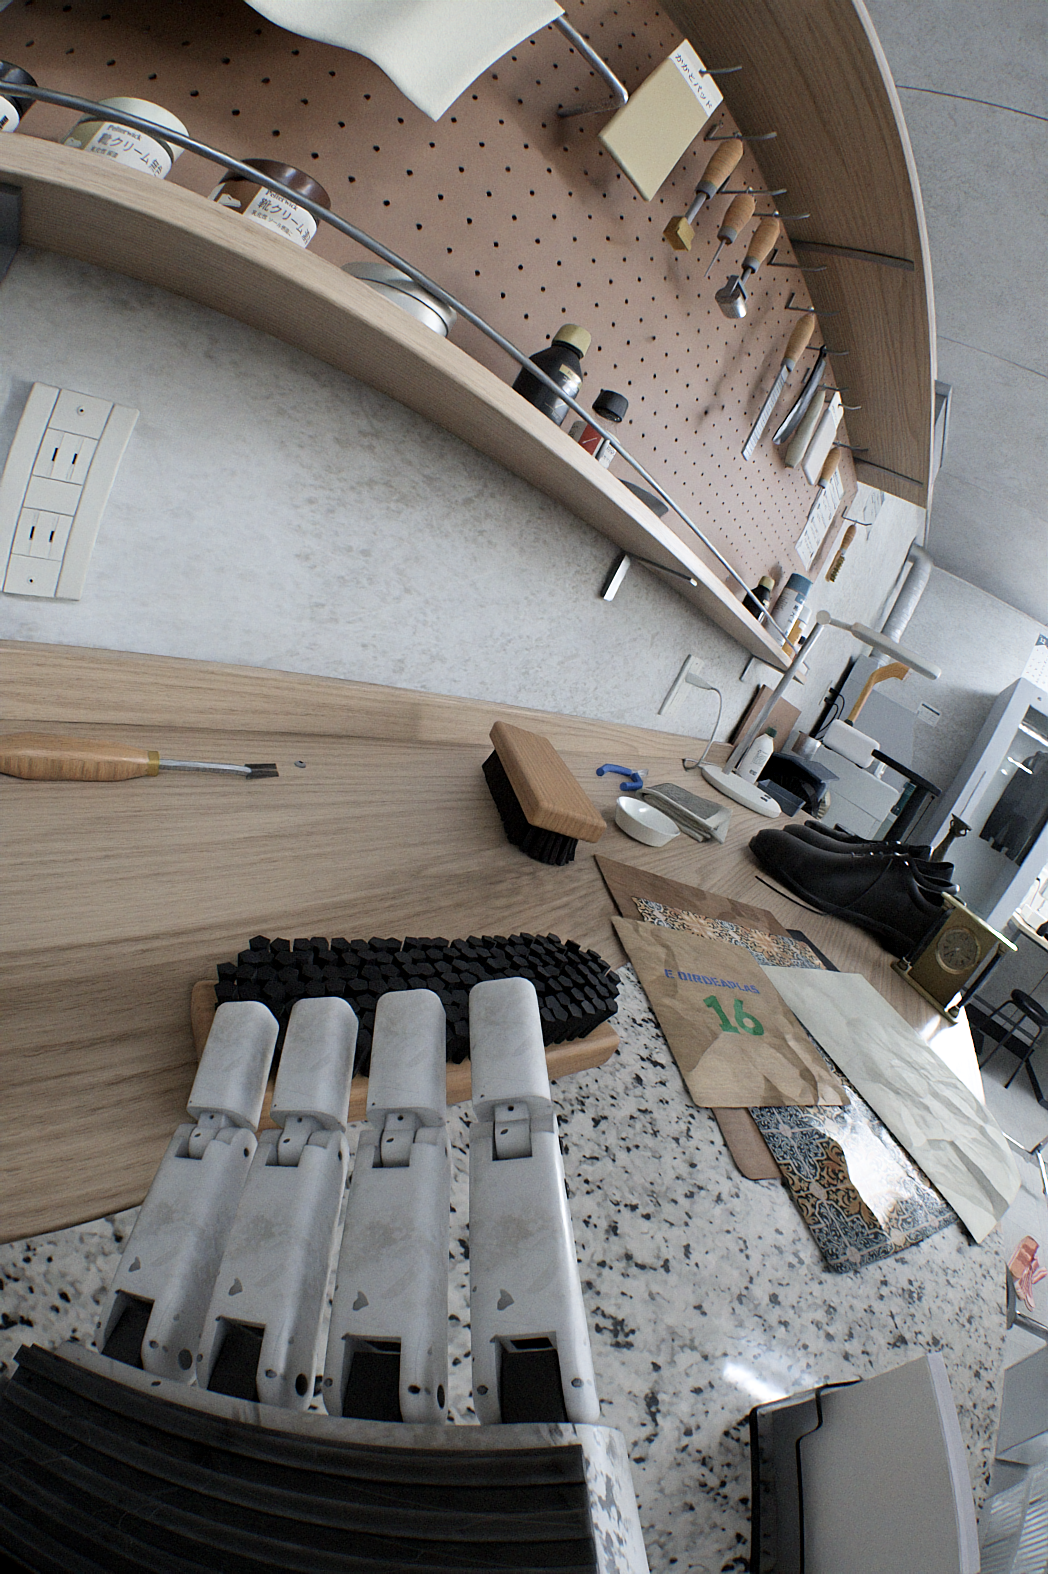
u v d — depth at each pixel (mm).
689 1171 195
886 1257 165
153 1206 62
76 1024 135
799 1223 179
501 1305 52
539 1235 62
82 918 173
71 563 247
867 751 1855
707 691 1135
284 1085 90
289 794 339
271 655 404
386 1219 65
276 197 145
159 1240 56
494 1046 97
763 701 1428
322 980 167
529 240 306
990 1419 65
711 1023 302
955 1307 134
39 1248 67
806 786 1421
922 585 2309
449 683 573
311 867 284
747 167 359
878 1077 310
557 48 174
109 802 240
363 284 192
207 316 224
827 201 384
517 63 176
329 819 336
